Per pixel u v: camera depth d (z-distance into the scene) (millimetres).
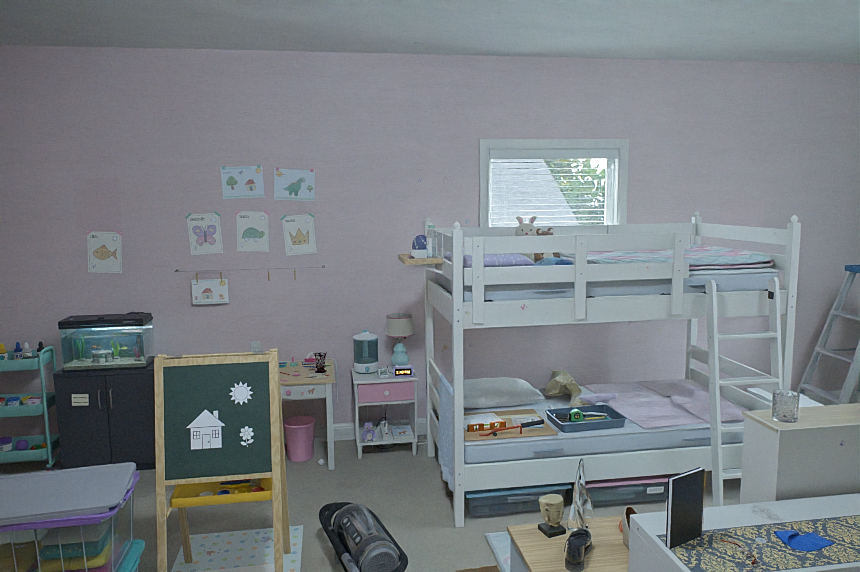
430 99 4667
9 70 4217
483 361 4991
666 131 4980
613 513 3717
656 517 2099
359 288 4766
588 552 2428
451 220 4807
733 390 4281
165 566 2766
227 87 4440
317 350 4777
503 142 4778
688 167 5047
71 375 4193
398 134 4663
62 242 4404
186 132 4437
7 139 4268
